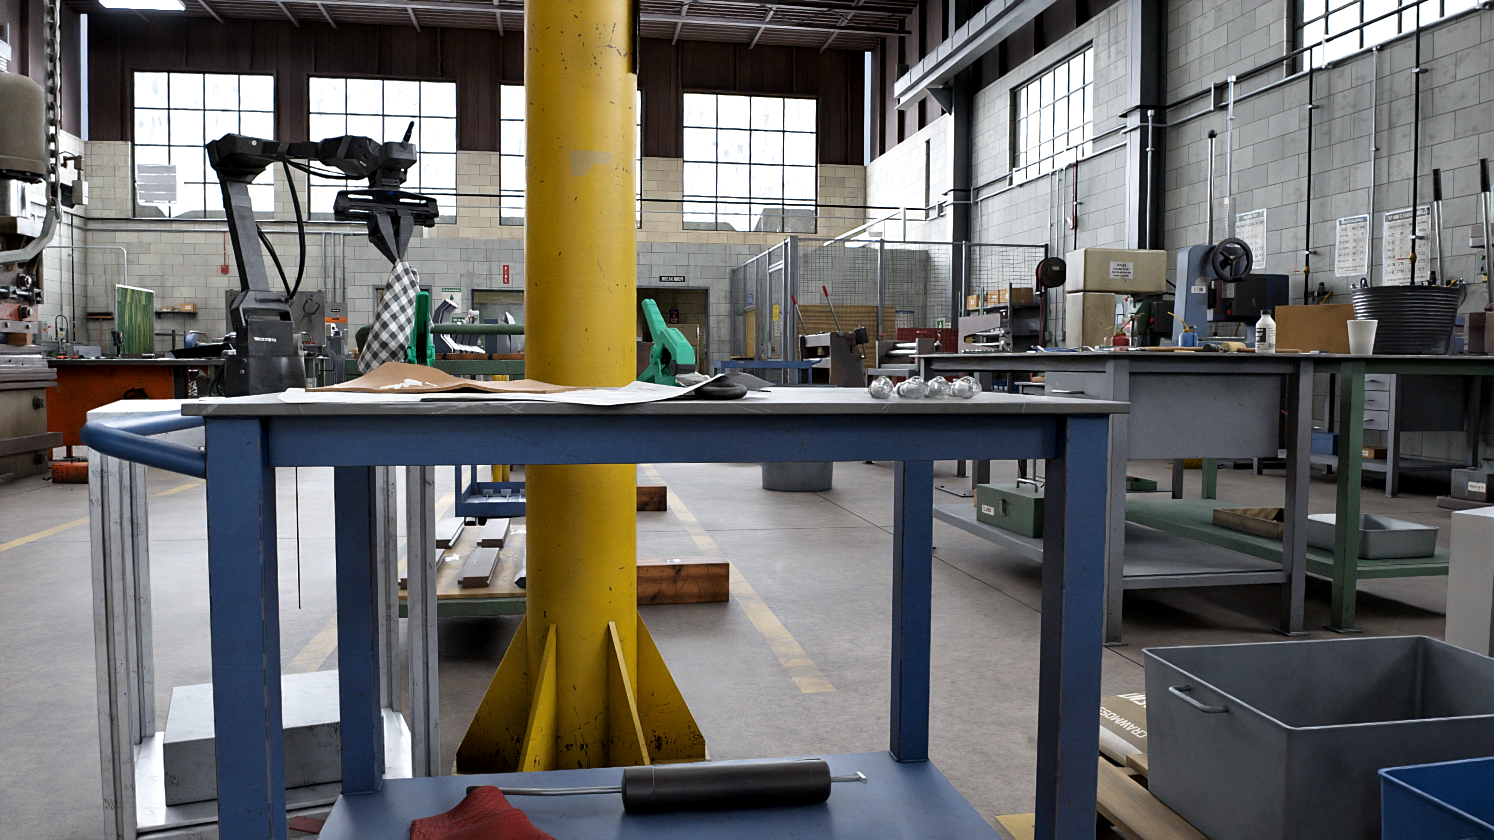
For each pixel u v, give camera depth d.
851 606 3.594
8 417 7.080
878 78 20.967
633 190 2.013
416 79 19.912
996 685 2.708
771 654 2.994
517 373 2.765
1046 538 1.124
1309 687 1.749
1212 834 1.516
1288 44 8.795
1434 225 7.239
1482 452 6.855
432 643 1.653
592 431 1.016
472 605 2.779
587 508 1.964
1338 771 1.340
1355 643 1.761
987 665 2.889
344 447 0.977
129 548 1.834
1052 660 1.109
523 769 1.877
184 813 1.546
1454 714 1.699
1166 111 10.590
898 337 13.076
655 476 7.672
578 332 1.942
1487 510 2.407
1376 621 3.372
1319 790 1.339
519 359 2.774
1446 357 3.203
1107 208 11.798
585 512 1.963
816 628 3.292
